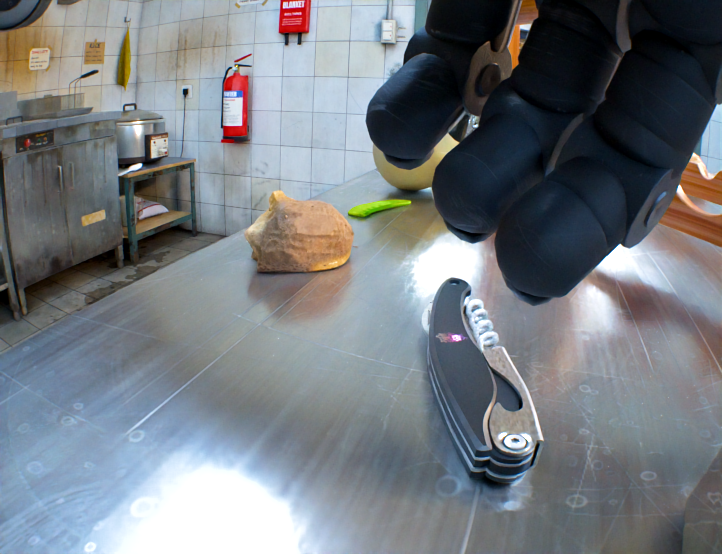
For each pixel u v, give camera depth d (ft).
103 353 0.509
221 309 0.668
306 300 0.719
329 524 0.312
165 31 9.243
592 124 0.211
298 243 0.802
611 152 0.201
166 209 9.565
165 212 9.495
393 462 0.390
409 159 0.297
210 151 9.546
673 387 0.477
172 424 0.408
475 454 0.359
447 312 0.607
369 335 0.623
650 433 0.399
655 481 0.325
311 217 0.818
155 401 0.439
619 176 0.196
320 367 0.541
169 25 9.179
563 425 0.435
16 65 6.221
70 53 7.579
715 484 0.233
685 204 0.876
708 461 0.332
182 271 0.795
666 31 0.171
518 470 0.351
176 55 9.287
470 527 0.309
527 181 0.248
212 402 0.454
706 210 1.593
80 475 0.301
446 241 1.046
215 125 9.370
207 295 0.710
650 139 0.183
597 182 0.195
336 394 0.490
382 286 0.787
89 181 6.710
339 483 0.360
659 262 0.950
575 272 0.193
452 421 0.421
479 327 0.597
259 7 8.496
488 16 0.263
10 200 5.071
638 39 0.185
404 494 0.350
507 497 0.341
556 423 0.440
